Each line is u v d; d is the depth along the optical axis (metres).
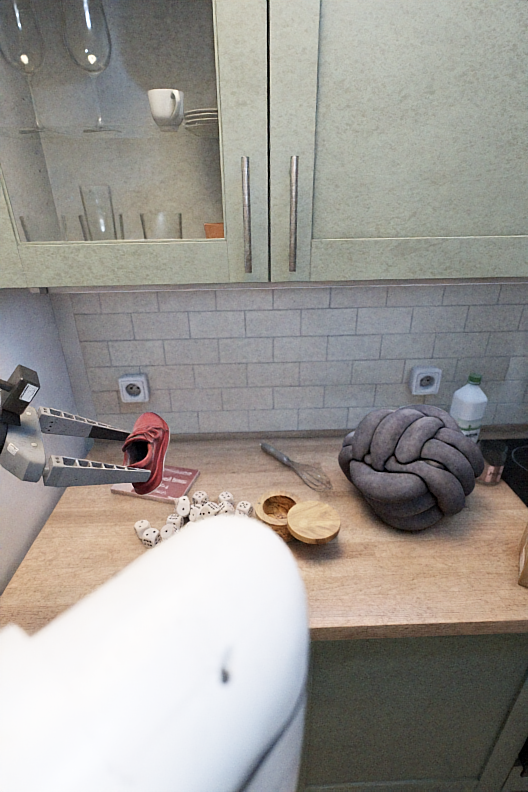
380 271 0.725
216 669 0.160
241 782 0.184
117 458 1.165
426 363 1.159
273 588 0.190
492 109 0.630
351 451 0.910
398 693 0.886
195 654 0.160
